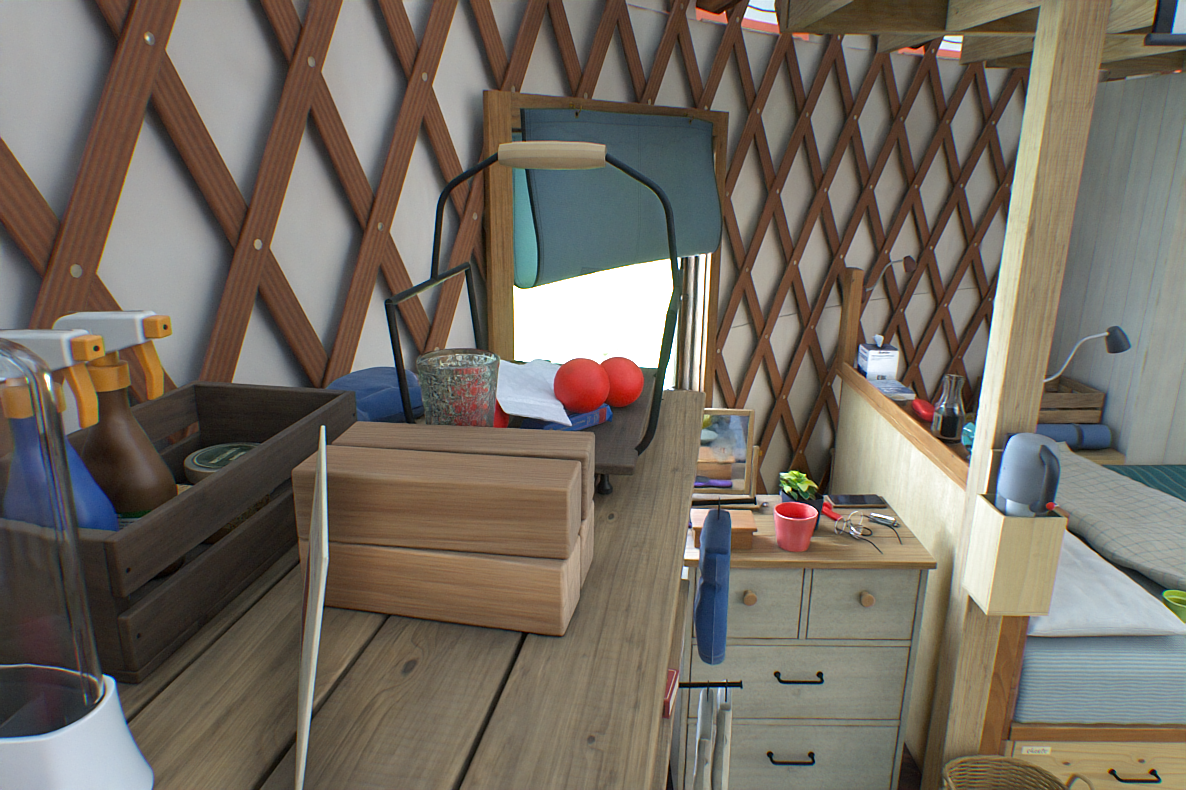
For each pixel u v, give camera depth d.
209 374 1.159
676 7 2.305
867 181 3.269
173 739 0.525
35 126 0.926
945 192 3.619
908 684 2.141
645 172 2.201
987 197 3.760
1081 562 2.383
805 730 2.181
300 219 1.355
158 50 1.023
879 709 2.163
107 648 0.572
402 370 0.898
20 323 0.931
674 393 1.278
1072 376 3.822
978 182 3.708
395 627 0.650
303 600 0.640
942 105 3.427
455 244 1.712
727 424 2.270
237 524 0.752
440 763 0.508
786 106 2.905
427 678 0.588
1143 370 3.337
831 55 2.944
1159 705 2.167
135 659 0.572
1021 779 2.004
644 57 2.296
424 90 1.547
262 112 1.252
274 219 1.246
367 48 1.453
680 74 2.449
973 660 1.965
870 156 3.295
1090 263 3.694
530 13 1.812
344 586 0.665
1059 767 2.210
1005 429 1.799
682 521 0.841
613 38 2.168
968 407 4.026
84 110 0.980
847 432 3.240
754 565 2.025
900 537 2.152
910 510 2.604
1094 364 3.657
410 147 1.533
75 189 0.939
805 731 2.182
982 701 1.998
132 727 0.535
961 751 2.039
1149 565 2.489
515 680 0.587
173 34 1.090
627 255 2.205
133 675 0.575
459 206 1.712
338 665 0.601
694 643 2.105
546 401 0.903
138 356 0.651
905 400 2.807
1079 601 2.189
